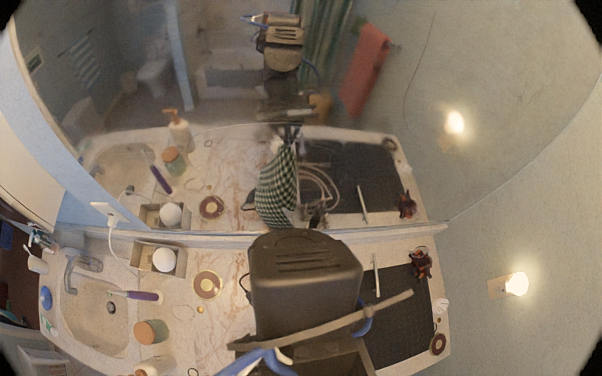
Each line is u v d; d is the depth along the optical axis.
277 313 0.085
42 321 0.241
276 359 0.074
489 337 0.358
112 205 0.352
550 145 0.237
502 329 0.320
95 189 0.287
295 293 0.084
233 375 0.065
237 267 0.602
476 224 0.532
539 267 0.257
